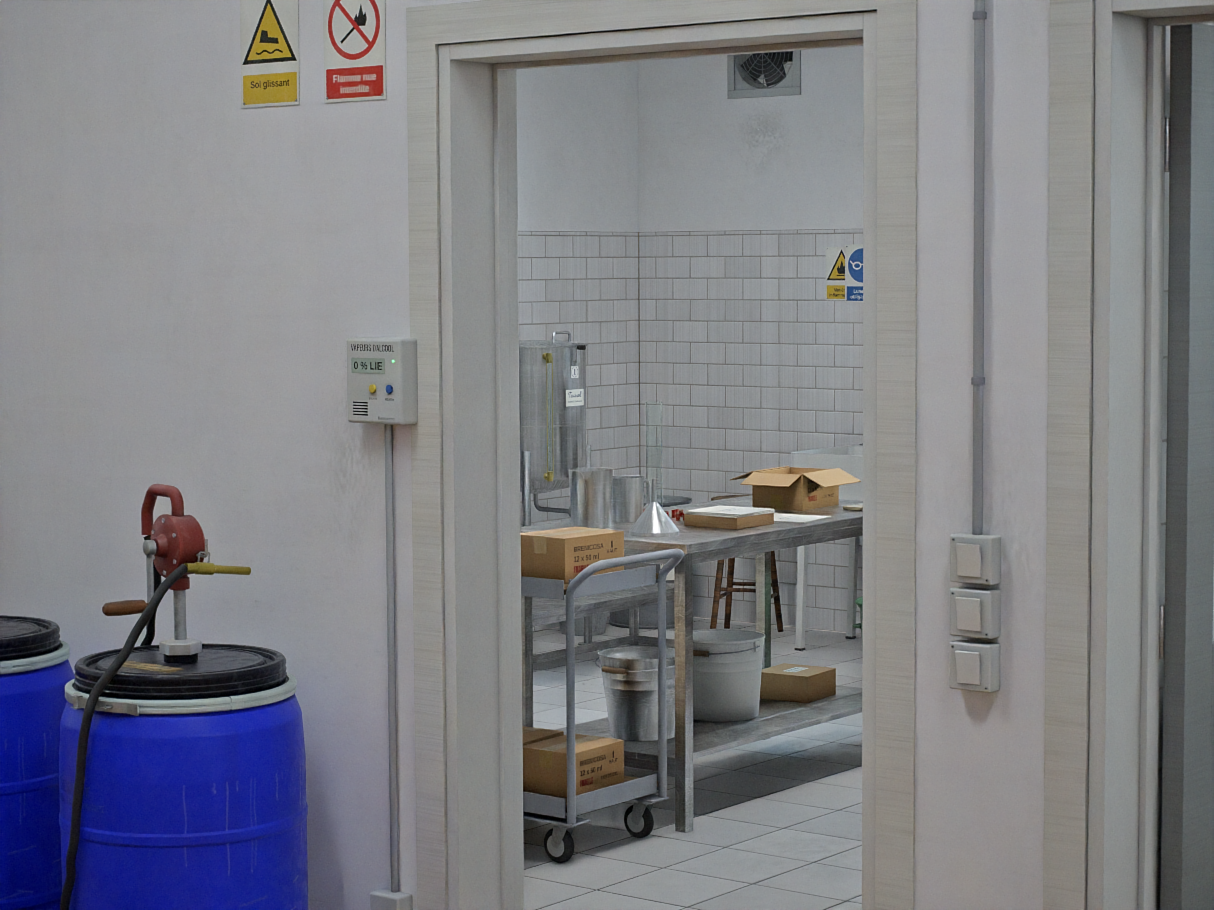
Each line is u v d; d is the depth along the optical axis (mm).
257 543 5186
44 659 5263
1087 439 3981
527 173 11093
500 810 4987
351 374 4911
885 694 4249
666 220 11656
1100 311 3959
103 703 4734
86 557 5529
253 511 5188
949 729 4182
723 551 7375
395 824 4973
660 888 6629
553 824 7395
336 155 4974
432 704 4901
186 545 4862
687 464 11673
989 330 4085
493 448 4924
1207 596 4181
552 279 11268
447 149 4790
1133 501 4046
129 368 5399
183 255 5269
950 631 4127
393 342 4836
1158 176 4042
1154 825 4164
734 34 4360
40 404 5593
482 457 4899
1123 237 3976
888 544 4226
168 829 4714
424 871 4944
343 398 5005
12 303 5631
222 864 4745
